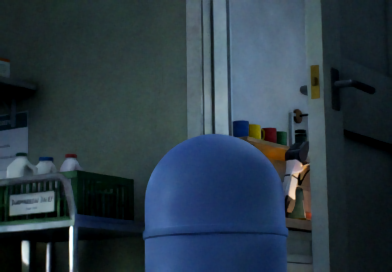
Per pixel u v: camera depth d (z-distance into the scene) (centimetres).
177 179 353.1
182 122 406.1
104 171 423.4
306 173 628.4
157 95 414.2
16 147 450.2
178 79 409.7
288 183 549.0
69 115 437.0
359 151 282.3
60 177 360.6
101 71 430.9
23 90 447.9
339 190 266.1
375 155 290.4
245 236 347.8
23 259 428.1
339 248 262.8
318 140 263.7
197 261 345.4
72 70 439.3
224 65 415.4
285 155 558.9
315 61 267.1
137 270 408.4
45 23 450.9
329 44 270.0
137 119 417.9
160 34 417.3
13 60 458.1
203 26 406.7
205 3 409.5
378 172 290.9
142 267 407.3
